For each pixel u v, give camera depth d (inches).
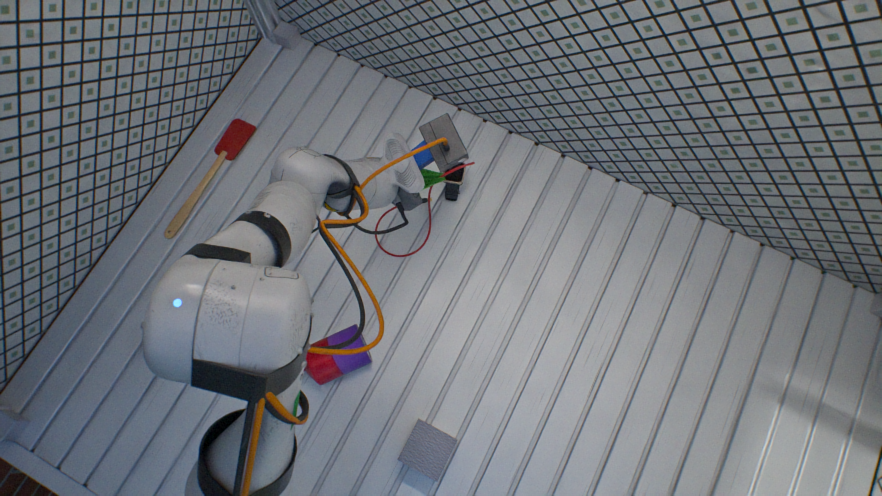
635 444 38.13
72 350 40.75
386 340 40.59
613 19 30.57
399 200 35.24
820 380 39.21
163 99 41.73
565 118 40.58
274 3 45.88
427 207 43.71
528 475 37.64
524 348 40.24
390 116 46.55
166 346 15.54
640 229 42.86
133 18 36.19
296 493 37.54
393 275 42.07
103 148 38.67
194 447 38.55
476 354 40.17
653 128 36.86
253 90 47.71
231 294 15.97
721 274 41.67
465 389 39.43
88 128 36.81
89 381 40.04
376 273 42.14
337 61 47.99
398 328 40.84
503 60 38.22
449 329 40.75
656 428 38.87
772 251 42.15
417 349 40.35
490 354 40.15
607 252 42.34
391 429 38.69
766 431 38.24
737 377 39.37
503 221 43.25
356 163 31.62
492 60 38.80
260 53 48.37
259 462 18.26
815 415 38.83
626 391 39.21
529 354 40.10
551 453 38.04
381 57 45.40
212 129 46.16
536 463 37.86
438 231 43.09
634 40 31.15
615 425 38.57
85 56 34.27
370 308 41.33
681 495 37.11
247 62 48.11
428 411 39.02
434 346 40.39
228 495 18.34
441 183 44.32
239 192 44.38
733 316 41.17
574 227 43.00
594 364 39.81
